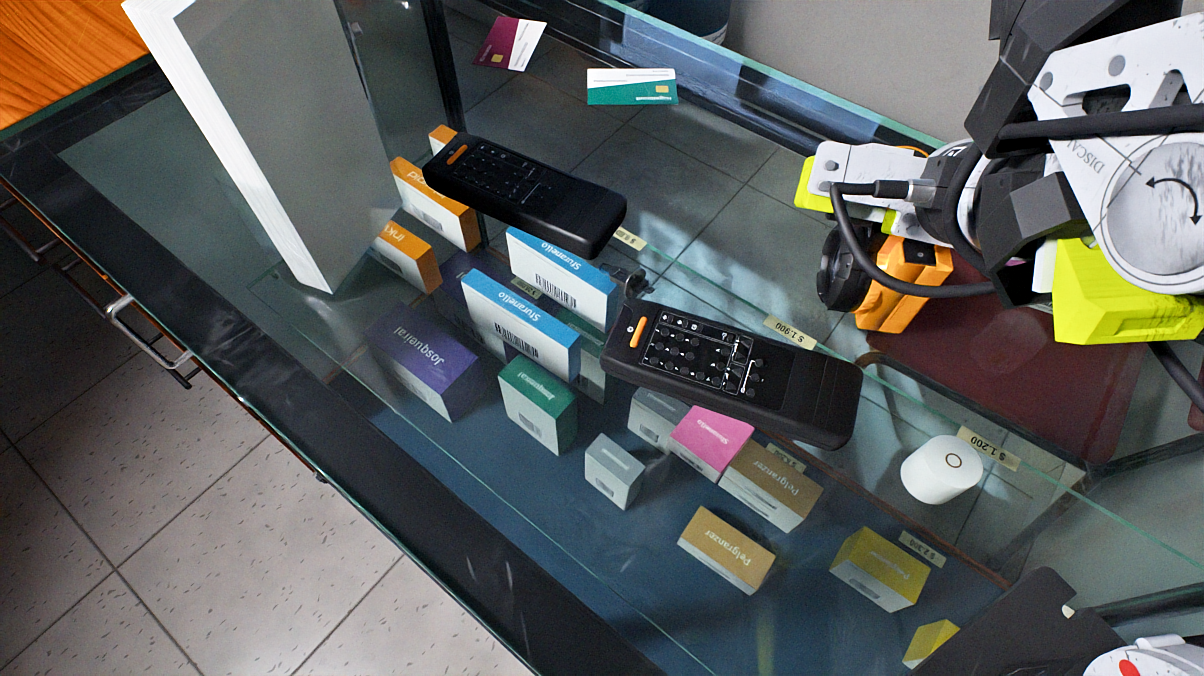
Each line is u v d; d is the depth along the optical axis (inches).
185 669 46.61
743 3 76.57
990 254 9.52
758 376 15.70
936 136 72.64
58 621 48.43
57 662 46.92
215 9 11.76
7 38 25.21
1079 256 8.61
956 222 10.52
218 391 58.95
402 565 50.47
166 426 57.08
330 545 51.34
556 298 32.37
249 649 47.30
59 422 57.36
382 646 47.35
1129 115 6.87
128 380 59.64
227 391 38.07
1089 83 7.63
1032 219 8.64
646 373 15.86
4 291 65.35
